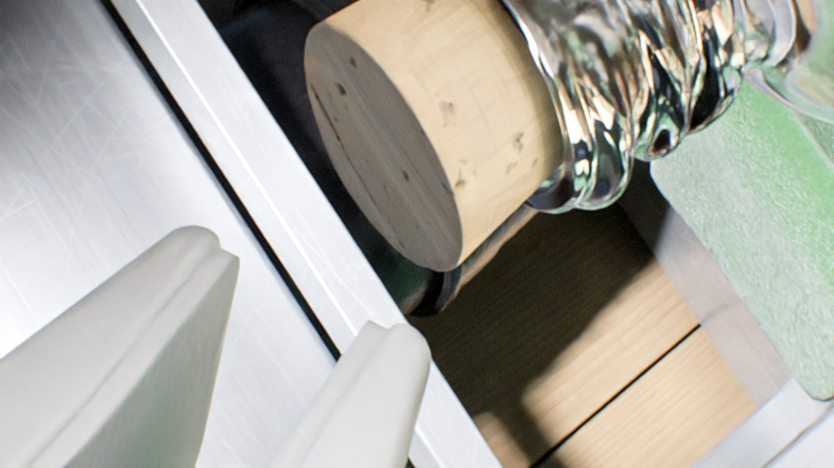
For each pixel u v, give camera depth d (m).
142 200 1.374
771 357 1.967
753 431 1.988
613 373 2.028
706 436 2.032
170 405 0.108
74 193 1.366
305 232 1.351
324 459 0.100
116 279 0.105
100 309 0.103
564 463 1.995
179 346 0.106
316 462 0.100
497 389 2.000
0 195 1.355
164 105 1.393
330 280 1.347
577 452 2.001
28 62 1.379
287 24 1.580
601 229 2.059
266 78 1.548
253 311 1.374
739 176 1.651
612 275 2.051
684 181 1.725
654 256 2.064
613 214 2.065
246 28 1.587
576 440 2.003
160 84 1.553
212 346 0.111
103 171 1.373
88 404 0.100
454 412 1.345
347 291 1.348
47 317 1.344
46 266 1.351
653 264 2.062
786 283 1.681
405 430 0.103
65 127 1.374
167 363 0.105
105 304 0.104
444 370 1.993
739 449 1.981
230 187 1.503
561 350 2.022
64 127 1.374
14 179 1.359
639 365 2.036
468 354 2.001
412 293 1.600
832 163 1.612
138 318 0.104
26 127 1.369
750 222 1.677
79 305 0.104
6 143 1.364
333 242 1.353
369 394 0.104
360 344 0.107
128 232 1.368
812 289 1.651
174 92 1.384
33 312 1.343
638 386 2.029
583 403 2.015
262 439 1.356
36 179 1.363
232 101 1.360
